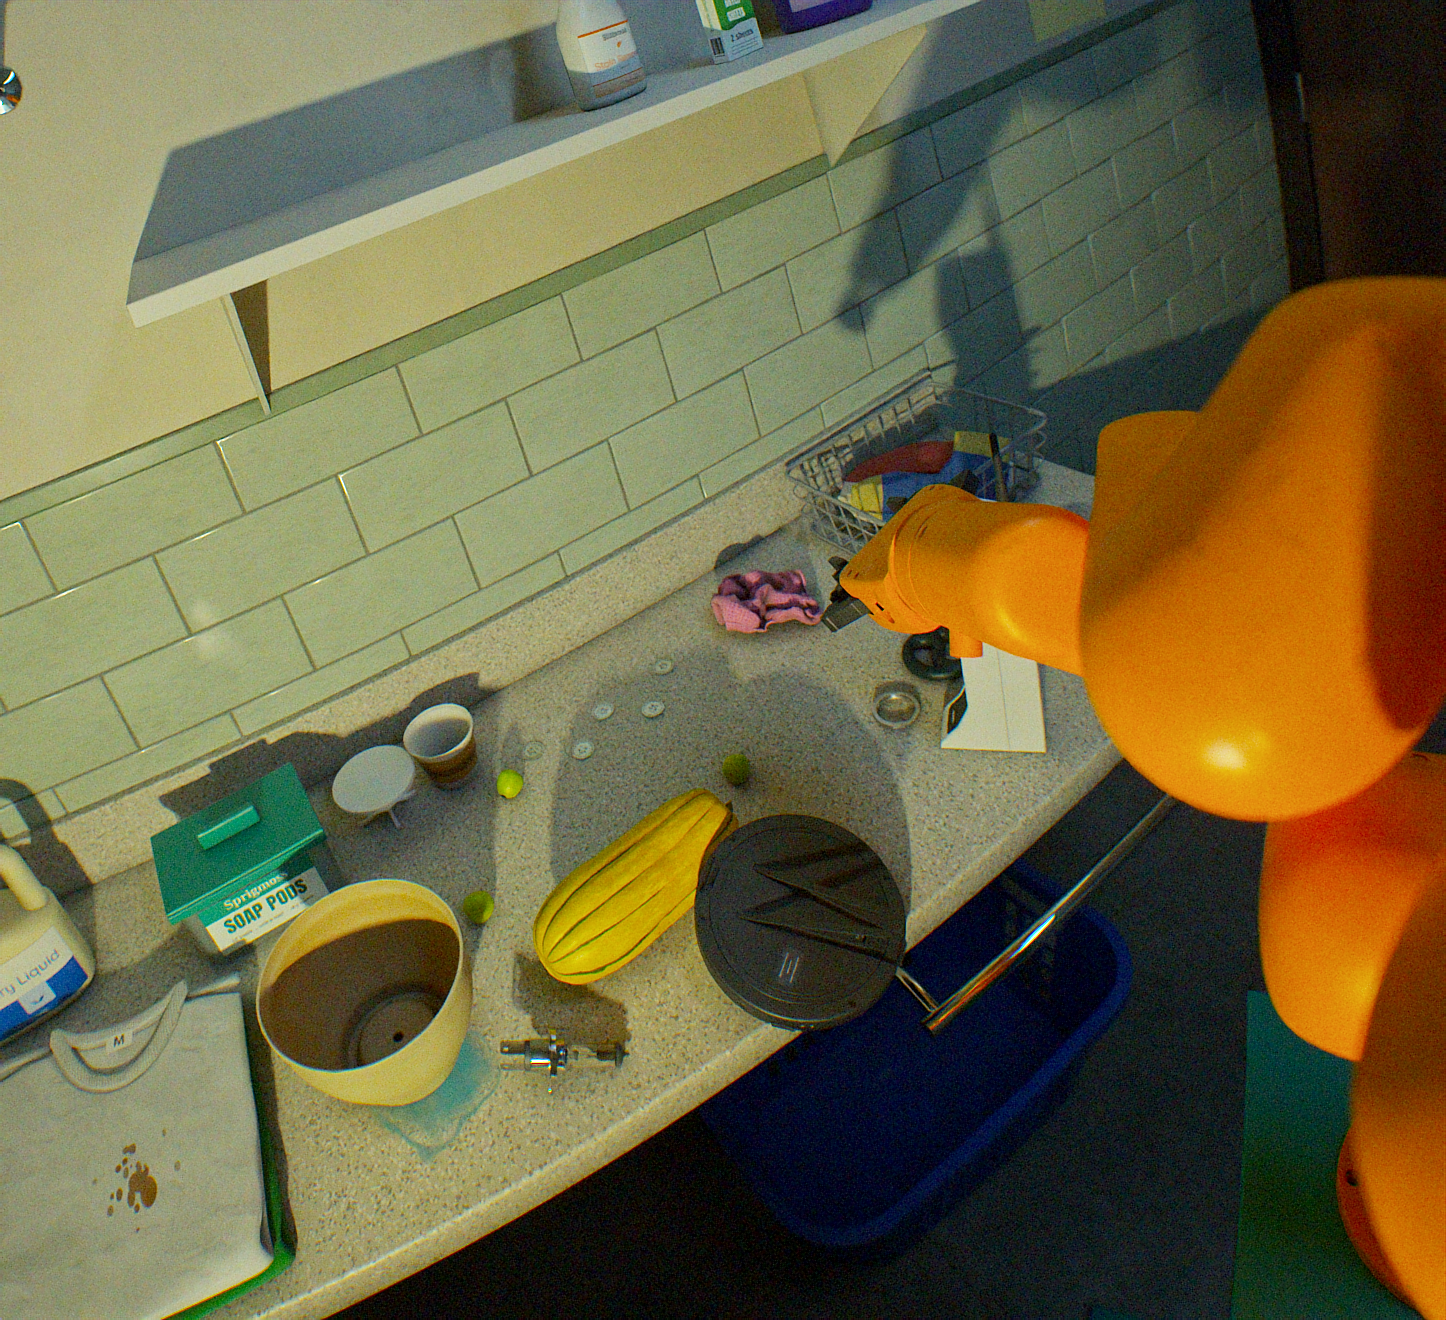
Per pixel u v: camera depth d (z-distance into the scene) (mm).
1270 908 201
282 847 713
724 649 912
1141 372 1366
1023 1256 729
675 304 1036
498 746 877
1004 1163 842
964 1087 955
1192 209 1404
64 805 820
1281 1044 347
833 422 1125
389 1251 426
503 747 874
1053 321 1274
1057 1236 734
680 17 1032
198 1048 578
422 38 929
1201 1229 670
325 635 908
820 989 506
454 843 766
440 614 951
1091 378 1315
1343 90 1367
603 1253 896
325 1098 544
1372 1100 86
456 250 948
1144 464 314
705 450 1058
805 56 800
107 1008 661
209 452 865
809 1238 700
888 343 1153
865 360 1140
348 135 906
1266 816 156
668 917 593
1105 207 1311
